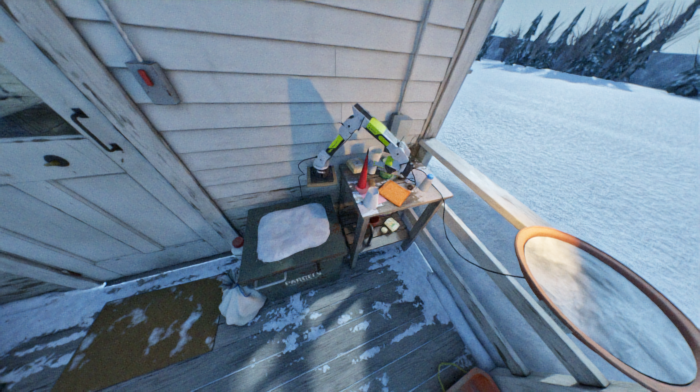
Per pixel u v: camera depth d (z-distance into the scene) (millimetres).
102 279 1115
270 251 805
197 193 884
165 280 1186
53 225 787
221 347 980
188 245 1160
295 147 918
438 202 1030
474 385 962
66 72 481
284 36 593
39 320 982
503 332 982
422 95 948
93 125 589
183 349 950
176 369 902
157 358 916
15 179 621
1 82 1520
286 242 843
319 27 609
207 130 725
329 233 932
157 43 514
